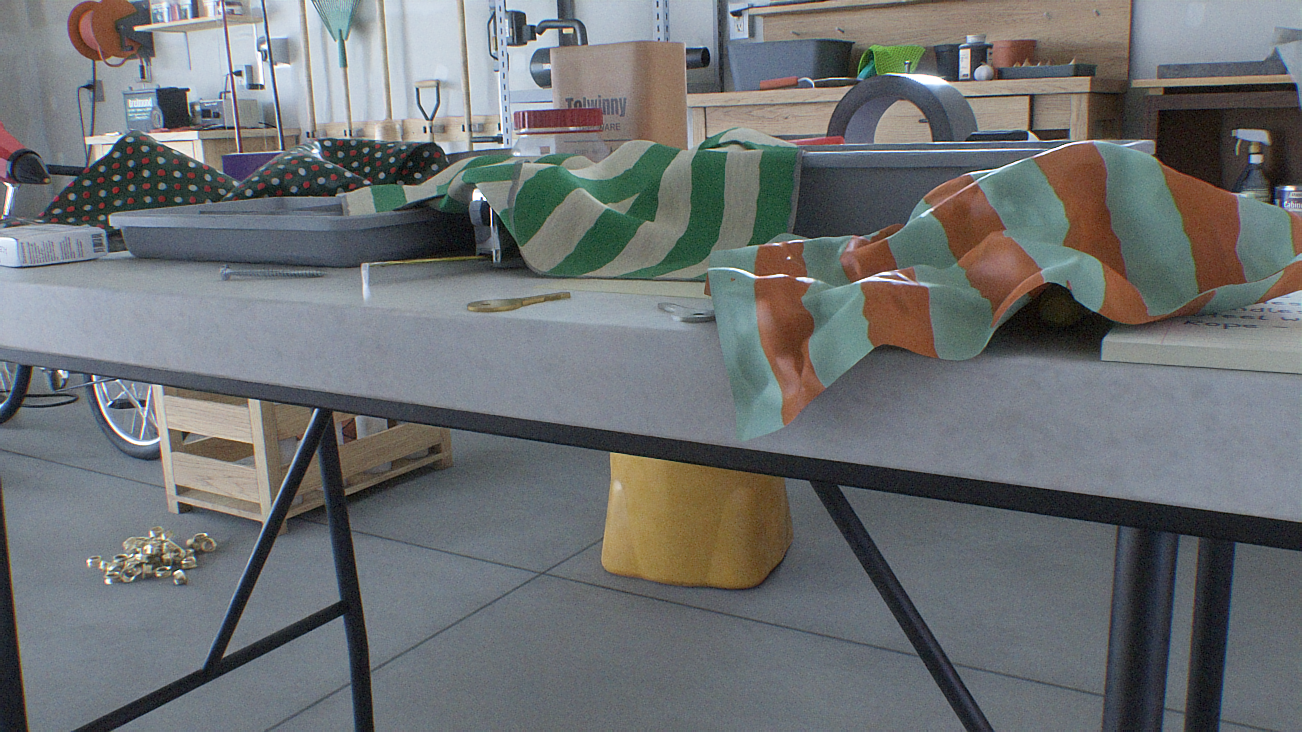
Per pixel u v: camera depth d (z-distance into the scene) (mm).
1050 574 2027
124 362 640
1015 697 1604
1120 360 357
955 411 386
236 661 1223
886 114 3120
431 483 2683
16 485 2773
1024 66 3075
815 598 1966
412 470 2791
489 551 2239
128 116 5157
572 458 2846
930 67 3556
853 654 1755
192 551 2248
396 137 2586
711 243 643
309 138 5111
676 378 443
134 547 2216
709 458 512
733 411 433
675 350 441
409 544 2290
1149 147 652
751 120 3360
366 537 2339
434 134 4690
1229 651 1710
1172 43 3197
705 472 1972
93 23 5309
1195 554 2088
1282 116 2989
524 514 2446
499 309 500
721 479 1979
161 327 614
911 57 3377
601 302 515
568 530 2340
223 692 1698
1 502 986
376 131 2581
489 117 4521
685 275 583
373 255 688
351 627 1370
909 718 1560
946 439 390
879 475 469
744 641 1812
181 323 604
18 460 2995
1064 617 1852
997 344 392
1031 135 781
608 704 1630
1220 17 3119
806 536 2259
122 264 754
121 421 3380
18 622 1968
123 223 771
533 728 1571
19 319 691
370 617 1950
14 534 2420
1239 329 368
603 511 2448
